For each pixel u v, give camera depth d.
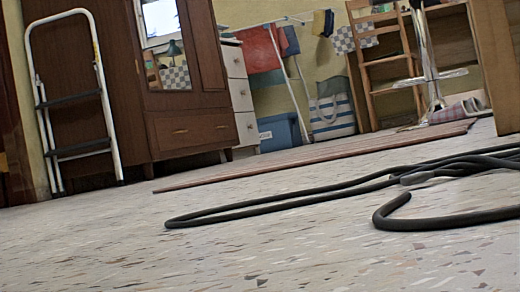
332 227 0.479
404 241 0.364
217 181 1.669
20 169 3.798
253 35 5.863
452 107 2.799
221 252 0.465
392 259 0.324
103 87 3.821
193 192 1.412
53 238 0.892
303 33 6.296
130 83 3.853
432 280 0.266
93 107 3.922
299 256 0.387
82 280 0.457
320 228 0.486
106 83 3.893
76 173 3.972
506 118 1.154
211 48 4.803
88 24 3.907
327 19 5.850
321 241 0.425
